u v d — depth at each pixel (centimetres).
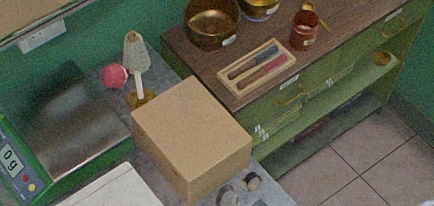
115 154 155.5
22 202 149.9
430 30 222.0
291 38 177.0
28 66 158.5
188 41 181.2
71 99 155.9
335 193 246.9
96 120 152.8
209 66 176.8
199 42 171.2
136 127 153.1
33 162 150.6
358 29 182.6
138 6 168.1
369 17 184.7
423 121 253.1
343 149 256.5
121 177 146.2
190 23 179.4
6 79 157.0
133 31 163.9
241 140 147.2
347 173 251.1
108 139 150.2
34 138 150.6
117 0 161.2
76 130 151.5
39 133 151.2
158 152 148.8
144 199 143.6
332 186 248.4
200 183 146.7
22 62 156.1
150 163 159.6
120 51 177.6
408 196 245.8
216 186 154.7
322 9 186.4
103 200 143.4
